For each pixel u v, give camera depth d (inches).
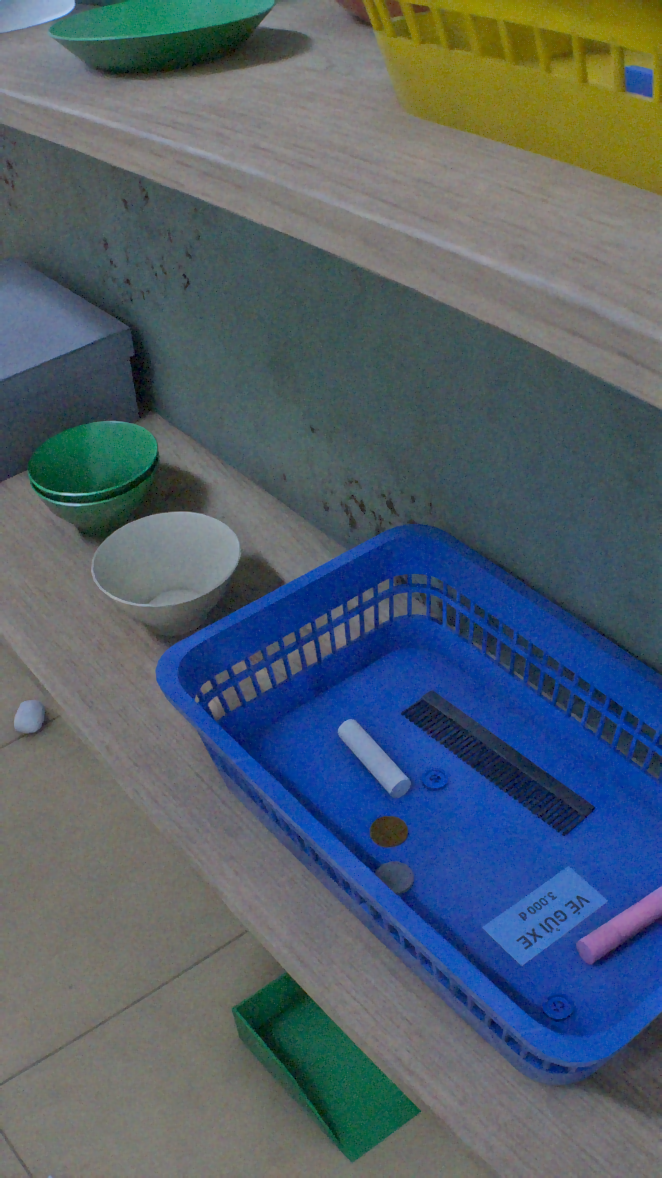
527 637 29.19
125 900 44.99
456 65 12.48
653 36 9.90
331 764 29.29
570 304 9.43
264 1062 38.53
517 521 28.88
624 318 9.04
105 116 14.76
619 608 27.10
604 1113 21.40
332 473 35.24
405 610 34.09
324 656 32.70
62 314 42.26
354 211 11.23
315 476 36.17
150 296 40.00
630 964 24.07
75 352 39.94
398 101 14.42
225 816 28.28
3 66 18.50
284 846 27.47
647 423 23.68
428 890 26.06
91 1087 38.27
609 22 10.22
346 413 33.09
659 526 24.76
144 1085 38.35
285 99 14.76
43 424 40.71
